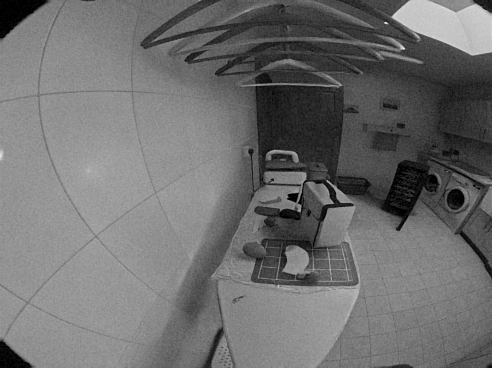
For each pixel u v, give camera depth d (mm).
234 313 338
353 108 2261
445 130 1842
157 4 146
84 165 210
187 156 536
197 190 621
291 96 2152
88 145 210
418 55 940
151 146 371
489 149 1198
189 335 456
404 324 653
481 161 1391
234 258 536
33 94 82
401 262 1268
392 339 561
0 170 71
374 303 918
